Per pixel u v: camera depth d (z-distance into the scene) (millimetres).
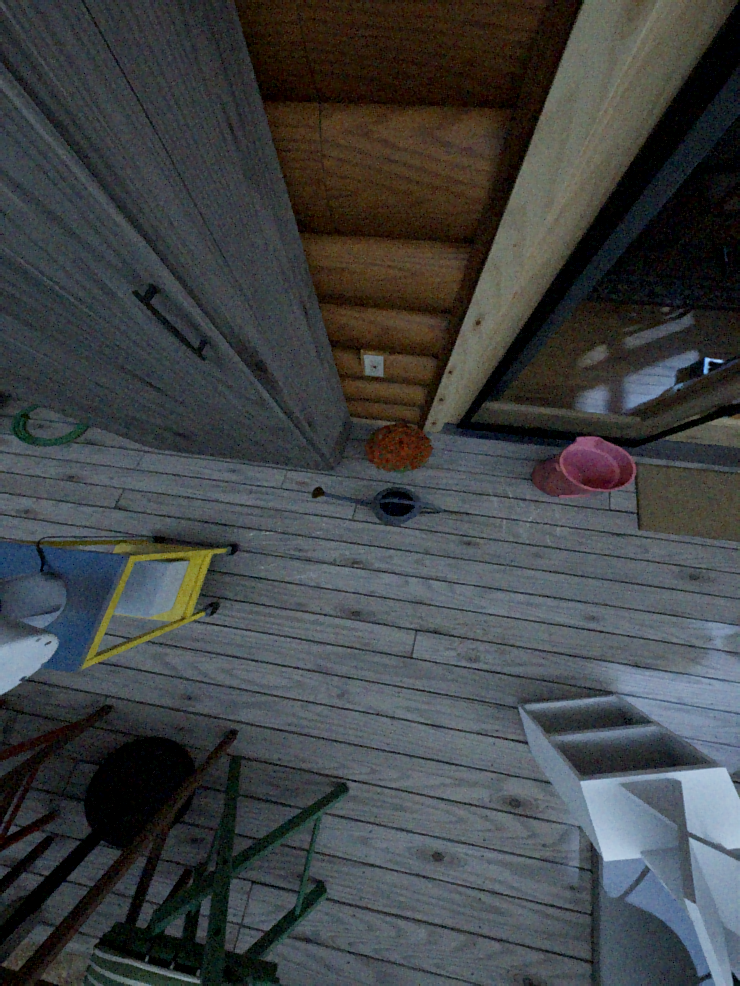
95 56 204
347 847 937
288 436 841
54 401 824
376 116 401
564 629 1121
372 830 949
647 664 1076
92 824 942
